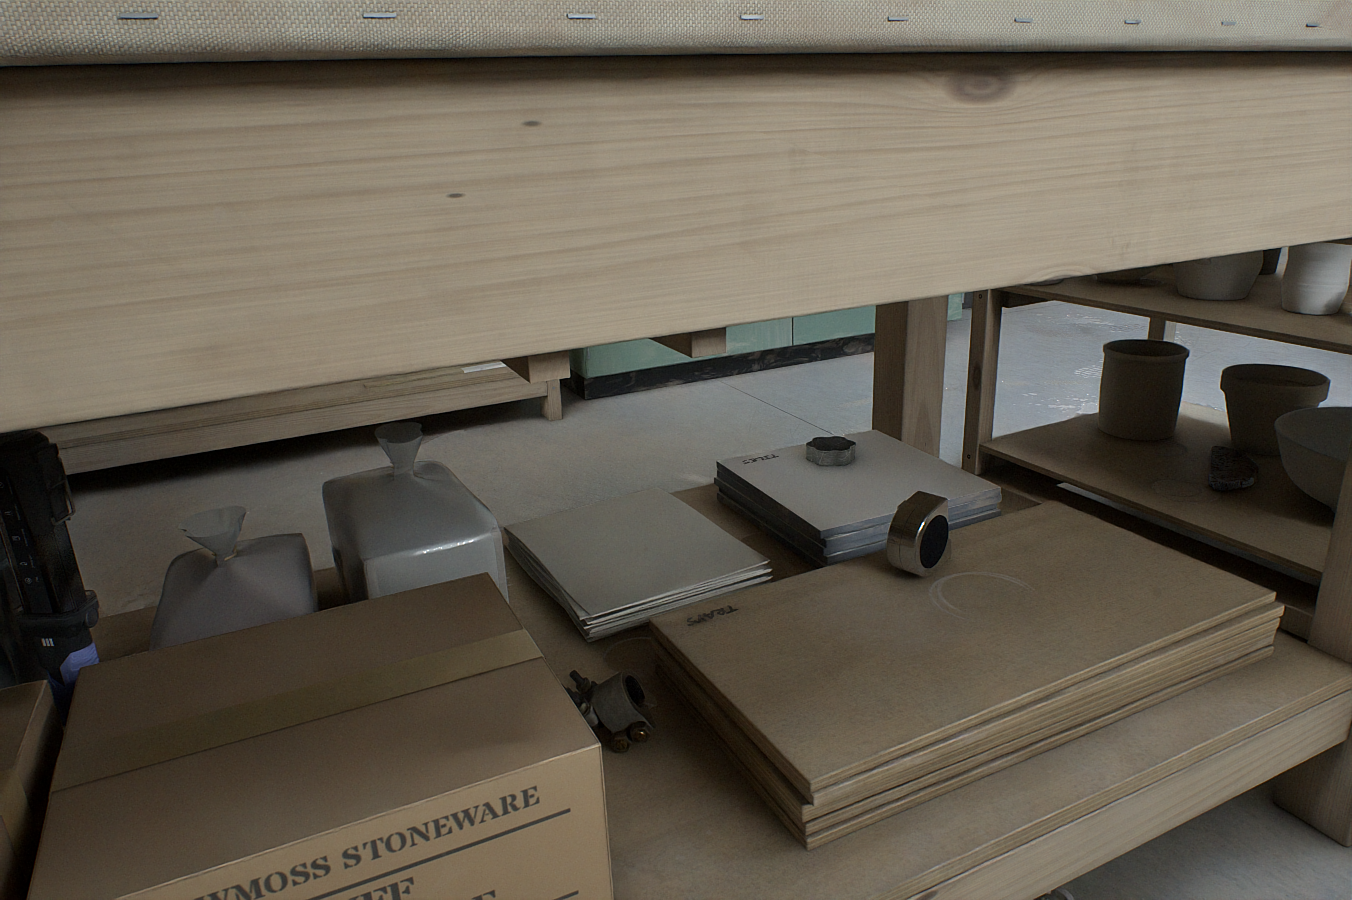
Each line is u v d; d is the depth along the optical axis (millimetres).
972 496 1291
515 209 443
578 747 636
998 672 866
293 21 346
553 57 432
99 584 1762
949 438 2352
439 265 435
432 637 780
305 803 592
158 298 389
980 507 1316
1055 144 578
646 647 1069
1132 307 1386
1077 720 881
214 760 636
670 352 2800
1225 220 668
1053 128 573
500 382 2519
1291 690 940
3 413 376
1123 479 1534
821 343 3115
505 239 445
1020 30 492
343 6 352
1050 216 593
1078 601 983
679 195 478
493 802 614
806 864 750
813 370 3021
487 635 780
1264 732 912
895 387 1601
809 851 763
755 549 1298
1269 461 1583
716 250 496
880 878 733
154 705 701
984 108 546
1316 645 1012
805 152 503
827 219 521
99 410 391
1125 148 605
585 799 647
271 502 2123
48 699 737
